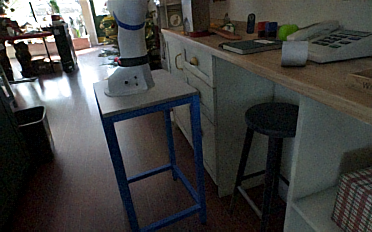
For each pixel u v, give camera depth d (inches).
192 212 47.78
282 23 44.57
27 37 169.43
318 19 36.85
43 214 56.81
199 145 42.39
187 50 57.17
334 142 28.05
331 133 27.28
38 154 73.04
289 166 51.18
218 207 54.59
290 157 50.25
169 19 79.99
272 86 49.66
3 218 50.57
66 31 185.23
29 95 139.72
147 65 40.56
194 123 40.30
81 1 283.38
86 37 279.47
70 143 85.92
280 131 34.35
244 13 56.04
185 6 59.74
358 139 29.25
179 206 55.77
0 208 50.75
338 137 27.94
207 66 46.85
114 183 64.75
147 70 40.51
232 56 34.11
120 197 59.85
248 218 51.23
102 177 67.42
